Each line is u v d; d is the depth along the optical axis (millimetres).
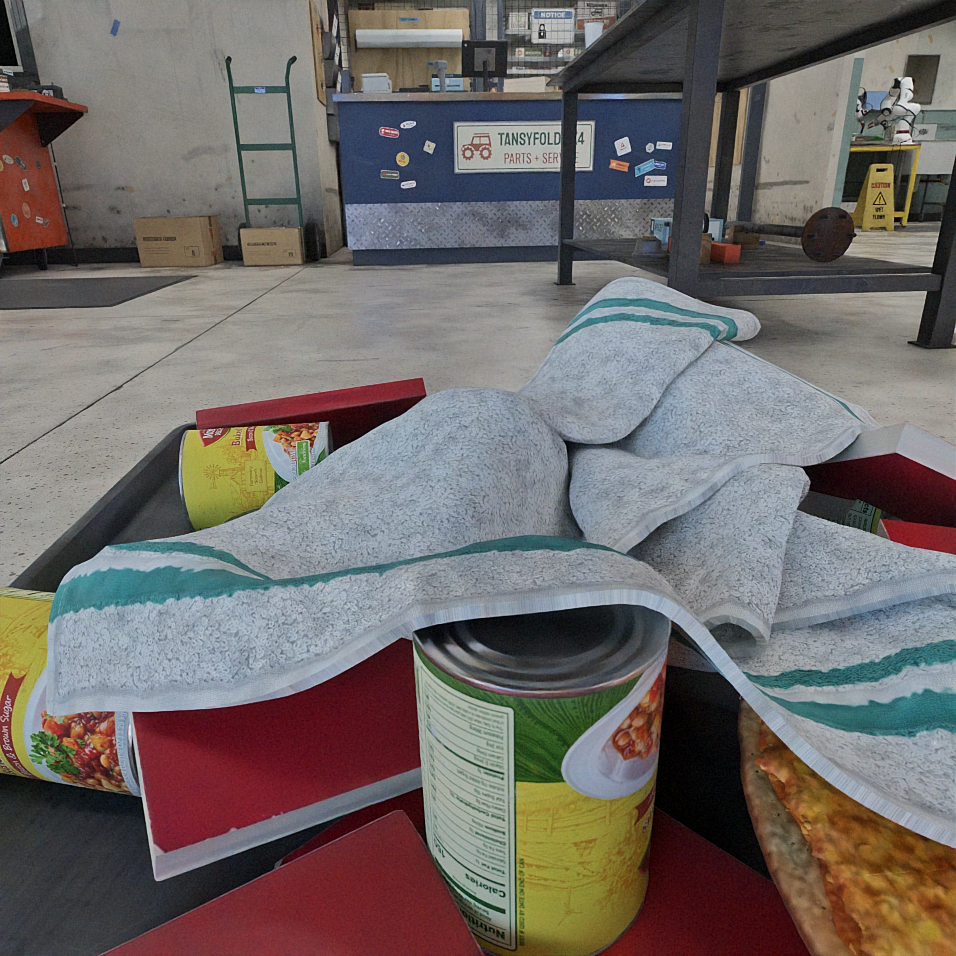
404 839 233
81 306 2925
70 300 3090
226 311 2757
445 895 215
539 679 185
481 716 185
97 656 251
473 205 4338
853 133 8070
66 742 266
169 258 4538
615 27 2062
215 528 292
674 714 336
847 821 203
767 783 218
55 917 248
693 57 1640
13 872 265
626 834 205
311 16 4679
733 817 283
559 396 468
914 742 209
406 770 256
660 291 511
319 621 224
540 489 356
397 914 211
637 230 4461
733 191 6606
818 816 205
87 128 4643
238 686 220
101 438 1315
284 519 298
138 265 4724
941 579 248
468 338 2166
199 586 242
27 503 1038
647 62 2634
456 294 3116
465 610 201
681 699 349
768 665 255
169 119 4659
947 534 314
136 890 257
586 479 371
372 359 1911
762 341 2054
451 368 1798
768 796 214
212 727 245
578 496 362
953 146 7903
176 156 4740
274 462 501
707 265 2062
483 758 190
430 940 204
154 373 1798
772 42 2311
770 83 5834
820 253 2008
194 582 244
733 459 329
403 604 208
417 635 205
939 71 8207
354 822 264
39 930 244
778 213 5791
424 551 286
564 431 390
